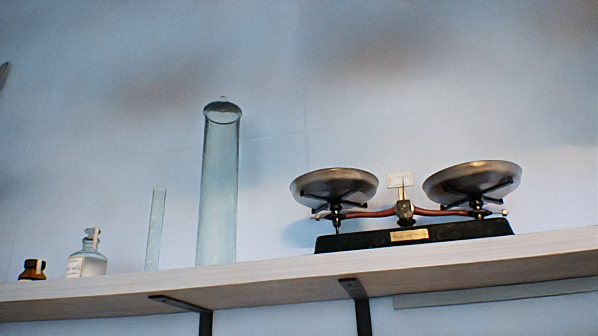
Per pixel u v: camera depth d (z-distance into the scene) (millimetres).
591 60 1161
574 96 1130
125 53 1549
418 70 1263
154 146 1352
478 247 760
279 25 1449
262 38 1441
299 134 1259
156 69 1484
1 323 1211
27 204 1365
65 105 1507
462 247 766
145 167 1326
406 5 1370
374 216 963
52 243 1285
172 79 1450
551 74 1170
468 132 1152
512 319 950
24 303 940
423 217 1084
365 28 1367
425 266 766
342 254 805
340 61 1336
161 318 1120
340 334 1013
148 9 1619
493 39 1253
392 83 1264
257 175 1233
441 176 899
